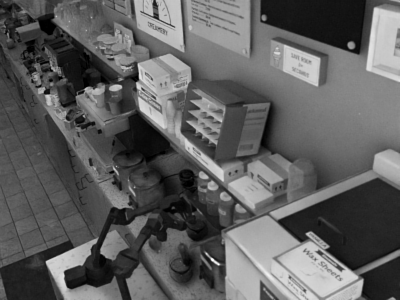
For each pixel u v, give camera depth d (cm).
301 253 123.0
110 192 298.3
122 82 342.9
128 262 201.3
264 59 201.9
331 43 160.4
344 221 136.4
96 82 418.5
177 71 254.9
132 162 285.2
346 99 165.3
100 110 312.8
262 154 215.2
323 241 131.8
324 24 160.7
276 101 203.3
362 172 153.5
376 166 150.3
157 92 257.5
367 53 150.8
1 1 807.8
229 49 224.9
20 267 380.9
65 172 440.2
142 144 309.4
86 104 325.6
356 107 162.2
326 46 166.2
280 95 199.4
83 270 253.5
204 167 227.9
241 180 207.8
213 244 215.5
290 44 179.9
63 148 406.0
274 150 216.4
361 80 156.5
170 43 277.3
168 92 259.2
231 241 140.1
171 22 267.5
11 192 474.1
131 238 278.7
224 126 201.6
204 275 220.3
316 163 191.5
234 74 227.7
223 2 212.9
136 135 304.8
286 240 135.8
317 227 136.6
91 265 251.8
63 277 259.2
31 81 476.7
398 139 150.1
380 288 115.9
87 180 333.5
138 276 248.7
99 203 337.3
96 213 361.3
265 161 208.9
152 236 247.4
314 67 169.9
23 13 651.2
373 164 163.1
